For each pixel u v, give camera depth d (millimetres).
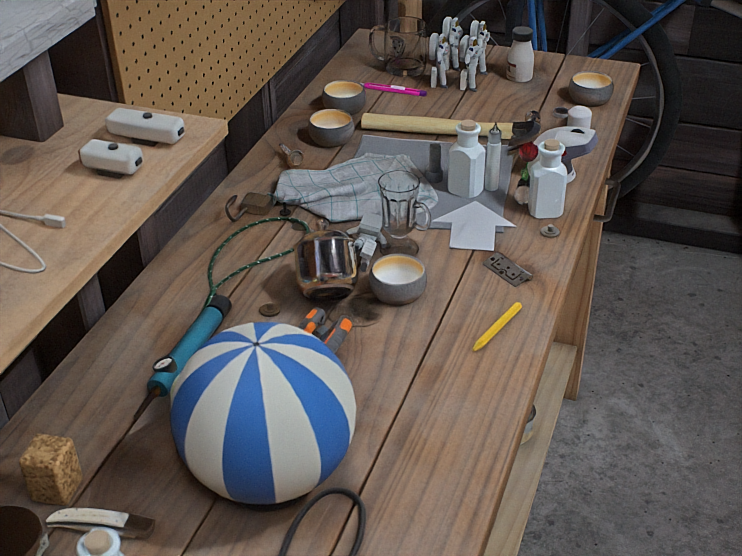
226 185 1740
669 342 2767
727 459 2422
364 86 2033
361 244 1529
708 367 2683
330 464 1098
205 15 1564
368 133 1878
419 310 1456
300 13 1914
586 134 1676
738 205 3101
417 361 1369
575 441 2479
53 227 1112
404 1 2509
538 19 2505
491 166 1678
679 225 3097
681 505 2313
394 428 1269
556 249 1571
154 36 1434
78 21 1248
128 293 1502
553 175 1593
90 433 1272
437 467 1216
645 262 3063
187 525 1153
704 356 2718
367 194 1684
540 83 2028
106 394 1328
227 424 1047
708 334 2790
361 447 1244
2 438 1268
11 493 1196
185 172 1223
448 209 1665
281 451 1051
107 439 1263
